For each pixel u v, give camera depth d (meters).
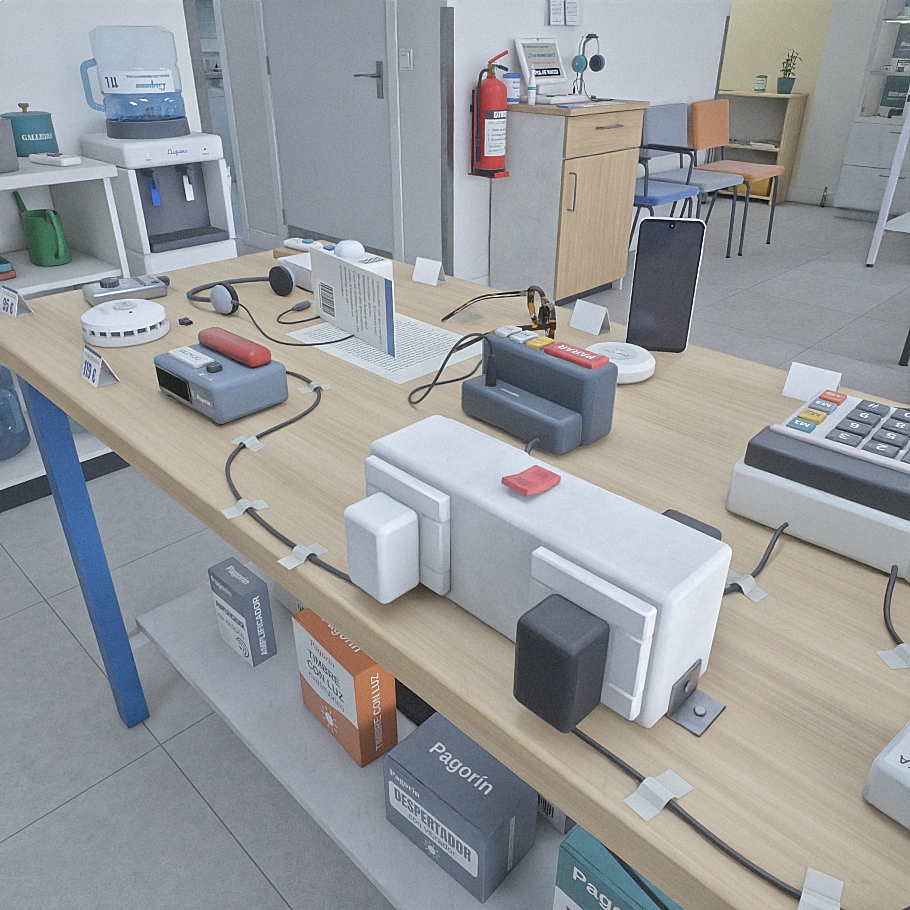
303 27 3.833
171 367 0.809
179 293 1.190
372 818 1.073
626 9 3.963
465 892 0.981
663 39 4.276
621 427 0.785
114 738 1.467
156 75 2.147
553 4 3.546
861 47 5.501
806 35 5.725
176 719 1.508
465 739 1.035
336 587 0.557
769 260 4.581
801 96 5.760
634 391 0.864
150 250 2.280
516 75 3.395
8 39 2.137
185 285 1.228
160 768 1.407
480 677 0.479
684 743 0.435
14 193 2.237
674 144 4.493
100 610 1.349
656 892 0.750
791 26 5.775
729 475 0.699
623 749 0.431
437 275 1.224
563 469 0.709
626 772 0.418
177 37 2.452
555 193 3.431
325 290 1.049
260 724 1.220
